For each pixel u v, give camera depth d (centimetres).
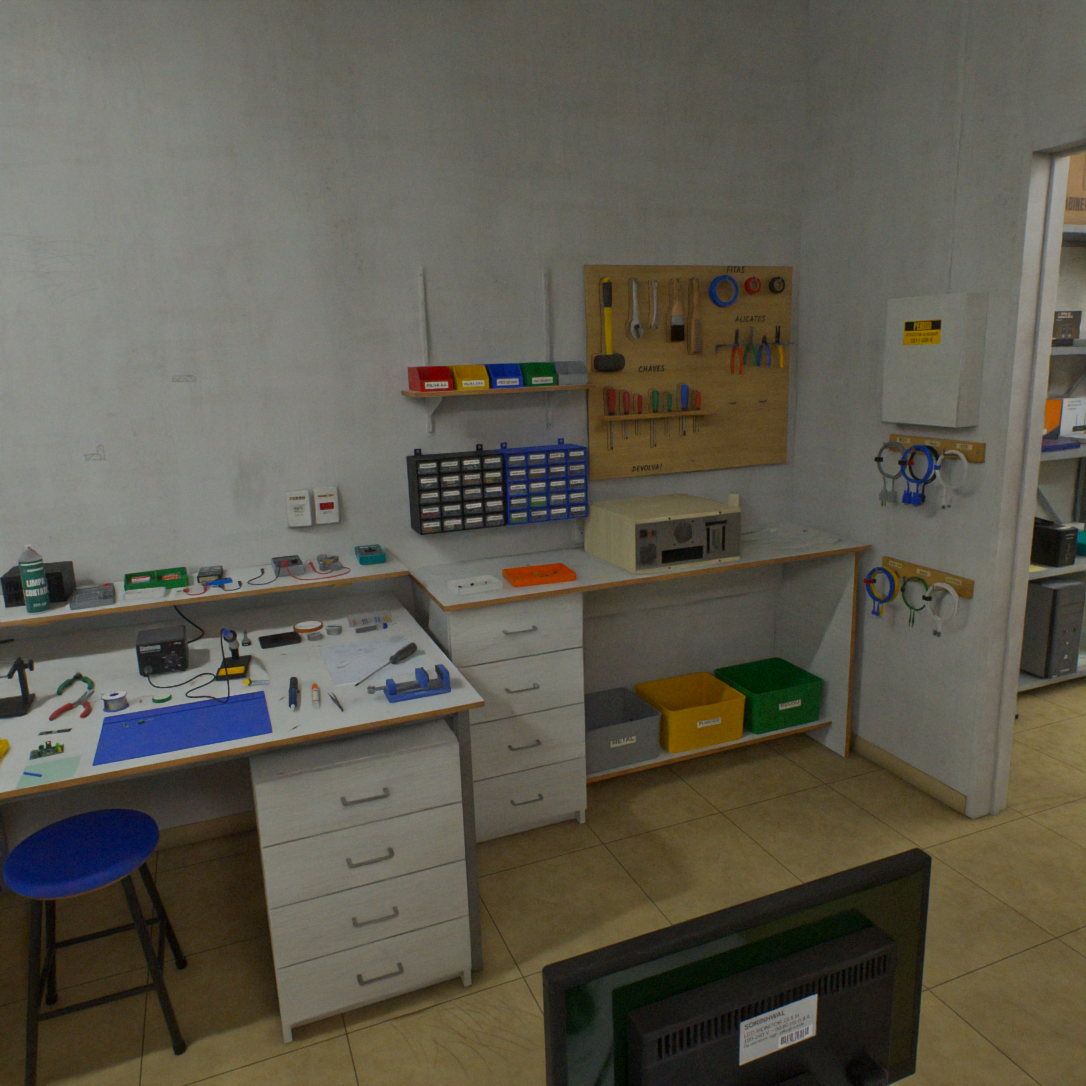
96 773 166.2
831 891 71.0
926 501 283.0
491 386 270.9
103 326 242.9
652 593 325.2
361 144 259.6
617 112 288.4
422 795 196.0
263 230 253.9
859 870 73.3
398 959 201.9
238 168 248.2
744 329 320.4
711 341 316.0
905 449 281.5
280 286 258.6
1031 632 369.2
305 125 252.7
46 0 223.5
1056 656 362.7
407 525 288.3
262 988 214.6
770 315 323.6
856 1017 71.1
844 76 295.9
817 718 328.3
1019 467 256.4
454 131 269.3
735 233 314.4
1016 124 238.0
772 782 307.5
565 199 287.3
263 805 182.1
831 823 280.0
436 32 261.6
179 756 172.3
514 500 286.8
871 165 289.0
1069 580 368.1
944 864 256.2
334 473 275.7
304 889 189.4
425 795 196.3
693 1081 65.3
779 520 347.7
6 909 249.4
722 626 347.1
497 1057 191.2
